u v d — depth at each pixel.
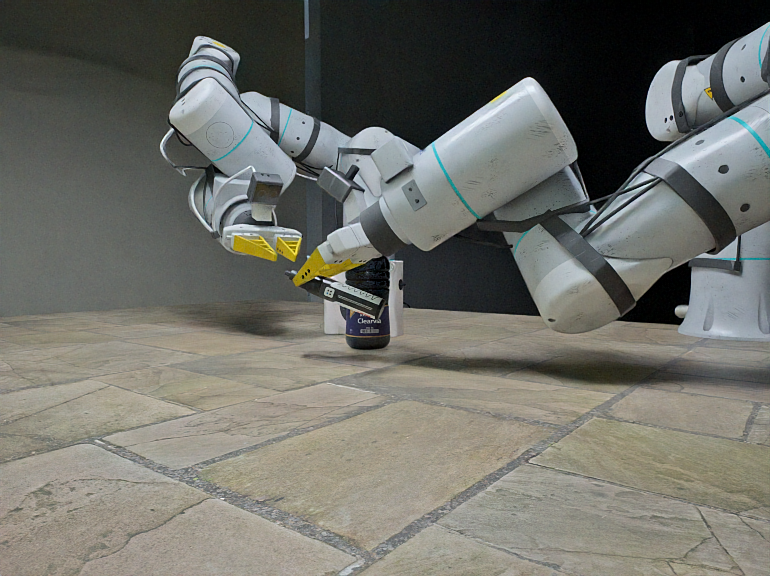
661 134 0.873
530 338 0.853
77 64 2.362
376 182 1.277
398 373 0.590
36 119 2.247
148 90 2.608
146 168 2.611
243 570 0.215
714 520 0.256
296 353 0.718
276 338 0.858
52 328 0.992
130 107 2.544
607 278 0.520
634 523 0.253
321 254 0.618
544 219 0.573
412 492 0.287
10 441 0.371
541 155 0.541
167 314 1.246
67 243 2.351
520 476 0.308
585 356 0.692
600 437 0.376
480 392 0.504
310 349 0.751
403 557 0.225
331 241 0.605
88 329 0.976
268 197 0.824
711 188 0.499
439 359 0.673
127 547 0.233
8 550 0.231
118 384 0.540
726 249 0.843
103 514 0.263
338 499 0.279
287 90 3.268
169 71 2.687
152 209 2.640
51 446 0.360
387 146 0.588
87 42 2.391
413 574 0.212
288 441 0.369
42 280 2.280
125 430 0.394
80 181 2.384
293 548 0.232
